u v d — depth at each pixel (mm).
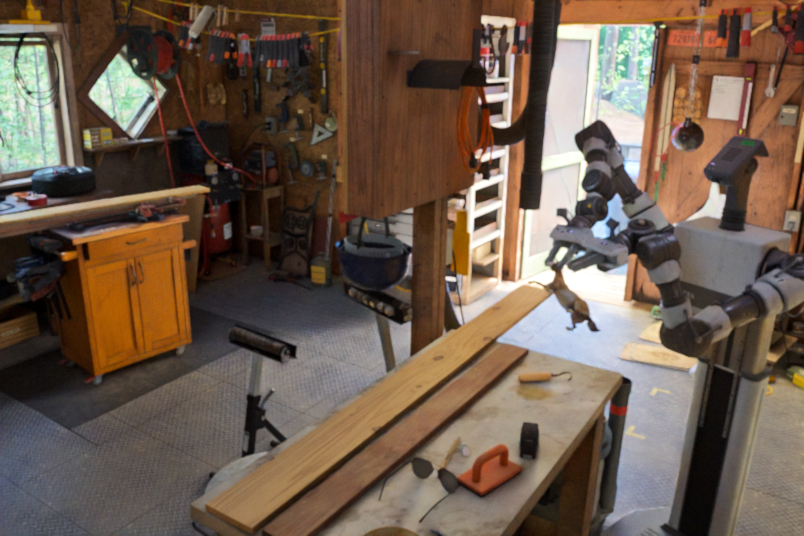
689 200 4732
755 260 1733
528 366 2177
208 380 3876
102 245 3579
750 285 1685
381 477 1595
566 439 1772
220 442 3274
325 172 5442
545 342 4439
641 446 3284
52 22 4459
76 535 2621
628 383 2548
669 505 2853
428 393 1987
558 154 5586
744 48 4316
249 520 1423
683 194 4763
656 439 3344
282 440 2993
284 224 5712
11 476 2969
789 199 4291
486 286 5296
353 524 1446
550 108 5341
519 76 5170
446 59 2101
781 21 4060
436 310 2393
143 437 3300
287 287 5372
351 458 1680
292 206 5634
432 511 1491
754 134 4397
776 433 3396
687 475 2232
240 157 5598
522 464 1664
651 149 4784
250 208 6020
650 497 2906
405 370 2098
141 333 3895
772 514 2791
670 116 4615
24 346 4256
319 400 3680
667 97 4596
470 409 1915
